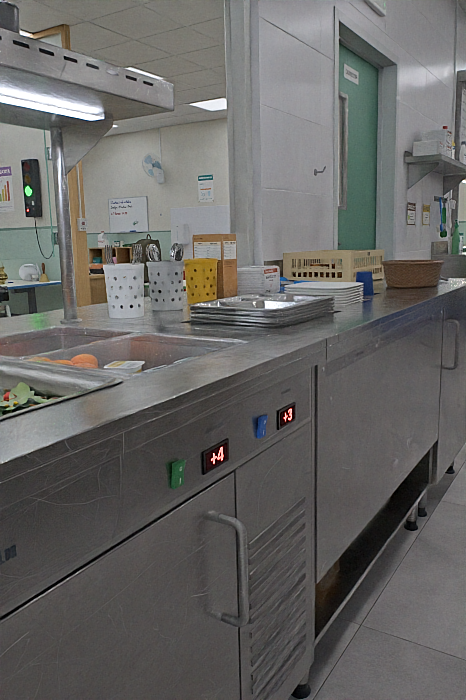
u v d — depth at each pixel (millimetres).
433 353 1963
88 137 1336
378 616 1666
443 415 2164
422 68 4050
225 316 1352
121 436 670
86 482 662
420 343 1812
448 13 4521
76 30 5172
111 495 698
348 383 1318
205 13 4855
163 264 1612
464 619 1643
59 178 1392
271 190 2404
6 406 812
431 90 4279
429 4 4078
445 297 1961
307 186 2680
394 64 3575
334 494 1298
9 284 5139
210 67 6403
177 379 837
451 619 1644
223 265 1860
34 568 608
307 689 1387
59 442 593
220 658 942
